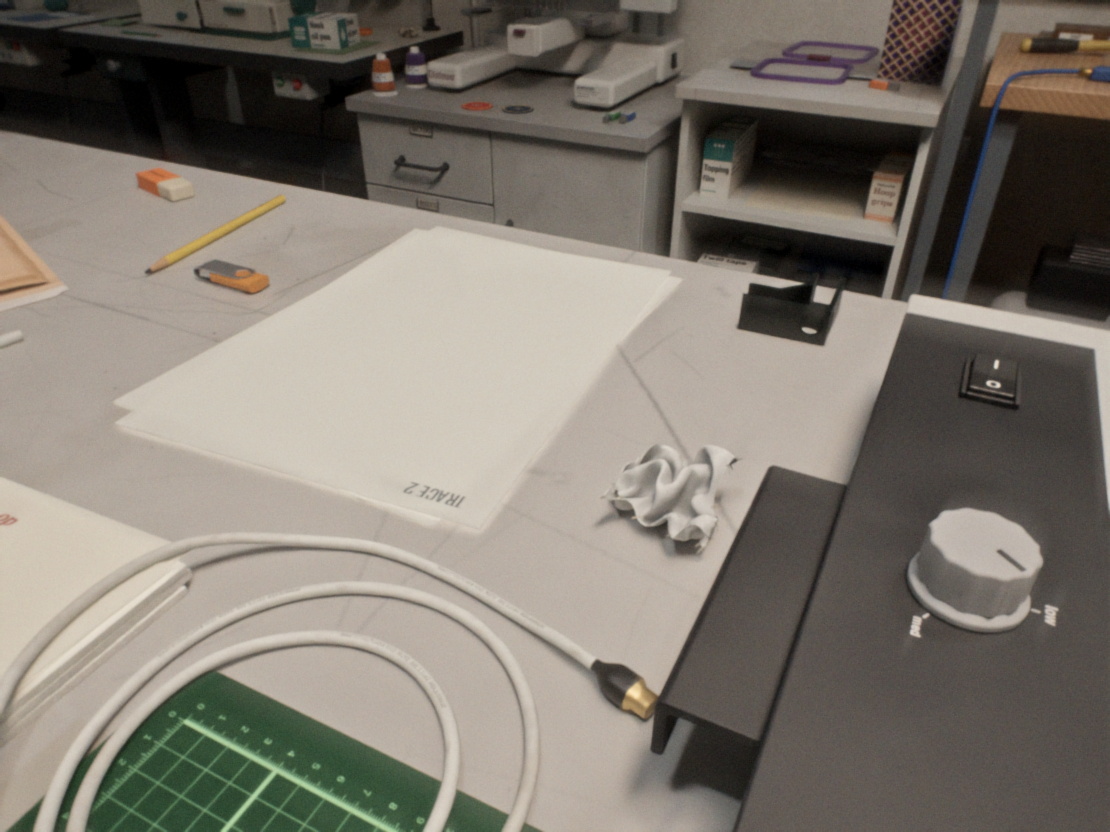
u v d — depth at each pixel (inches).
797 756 7.74
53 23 97.78
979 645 8.86
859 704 8.23
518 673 11.26
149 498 14.66
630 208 70.81
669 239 79.69
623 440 16.22
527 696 10.95
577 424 16.68
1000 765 7.68
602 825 9.69
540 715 10.95
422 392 17.45
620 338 19.50
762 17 82.79
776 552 10.62
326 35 83.86
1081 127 75.53
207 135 109.70
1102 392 13.24
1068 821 7.23
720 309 21.06
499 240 24.75
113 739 10.28
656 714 8.86
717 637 9.44
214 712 10.85
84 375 18.18
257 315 20.65
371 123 78.45
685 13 85.87
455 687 11.31
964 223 59.07
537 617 12.38
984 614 8.93
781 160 79.71
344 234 25.23
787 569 10.37
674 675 9.00
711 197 71.88
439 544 13.70
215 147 110.17
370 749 10.40
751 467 15.51
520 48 74.35
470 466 15.30
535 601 12.65
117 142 135.70
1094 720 8.09
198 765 10.21
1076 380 13.49
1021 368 13.80
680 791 10.05
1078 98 52.97
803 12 80.91
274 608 12.50
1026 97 54.20
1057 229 80.62
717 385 17.96
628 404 17.31
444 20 98.46
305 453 15.62
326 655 11.76
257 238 24.92
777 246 83.54
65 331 19.89
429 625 12.24
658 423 16.72
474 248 24.06
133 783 10.00
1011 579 8.64
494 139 73.34
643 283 22.09
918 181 61.56
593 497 14.74
